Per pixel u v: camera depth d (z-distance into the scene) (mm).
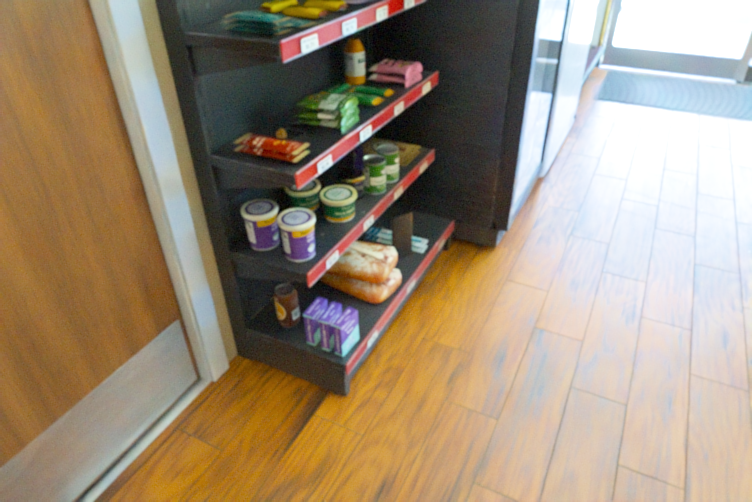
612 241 2132
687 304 1812
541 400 1488
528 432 1403
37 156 971
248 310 1536
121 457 1357
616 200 2402
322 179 1716
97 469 1288
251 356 1613
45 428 1130
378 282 1594
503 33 1630
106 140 1090
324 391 1526
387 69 1617
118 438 1326
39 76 938
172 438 1403
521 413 1453
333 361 1435
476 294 1873
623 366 1587
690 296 1846
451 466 1325
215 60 1096
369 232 1913
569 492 1263
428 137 1937
